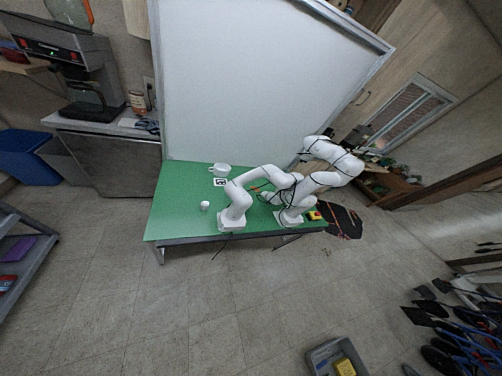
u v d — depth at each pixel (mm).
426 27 993
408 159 2480
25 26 572
